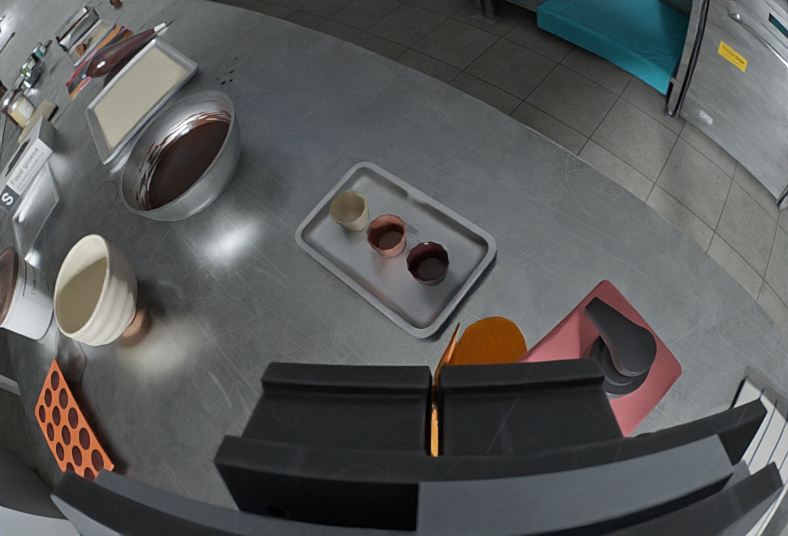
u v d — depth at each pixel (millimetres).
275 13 2229
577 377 58
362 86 499
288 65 553
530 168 404
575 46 1612
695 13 875
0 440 1545
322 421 57
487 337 348
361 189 434
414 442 52
